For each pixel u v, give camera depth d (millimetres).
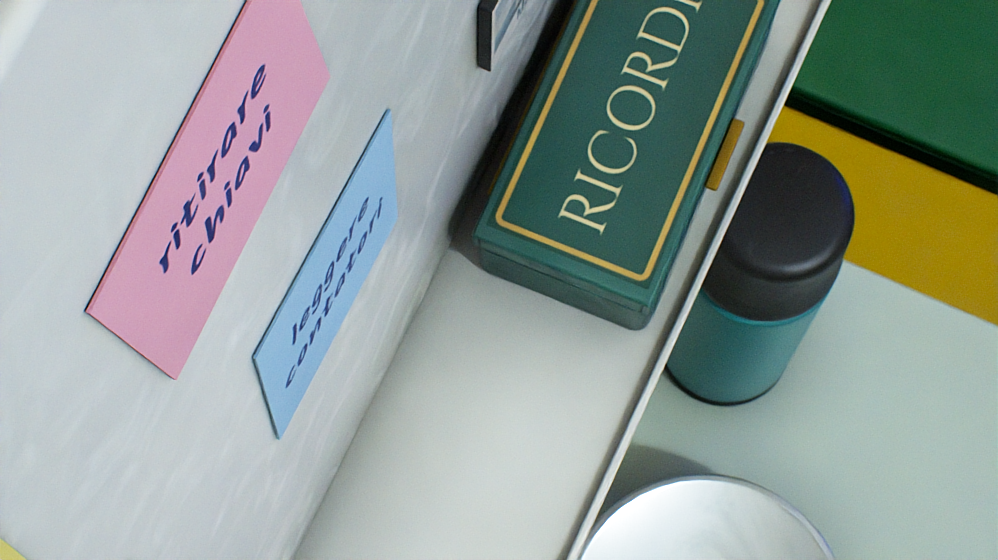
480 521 665
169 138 345
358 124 479
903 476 1109
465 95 598
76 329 341
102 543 418
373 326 616
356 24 436
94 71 297
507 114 690
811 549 1021
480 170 686
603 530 1025
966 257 1544
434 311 687
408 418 676
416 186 585
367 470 670
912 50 1597
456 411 676
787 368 1129
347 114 463
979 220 1553
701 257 691
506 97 672
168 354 399
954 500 1105
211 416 462
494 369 680
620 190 654
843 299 1140
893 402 1122
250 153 394
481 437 673
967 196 1559
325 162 463
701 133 660
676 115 662
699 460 1113
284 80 395
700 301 953
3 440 329
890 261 1544
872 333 1134
